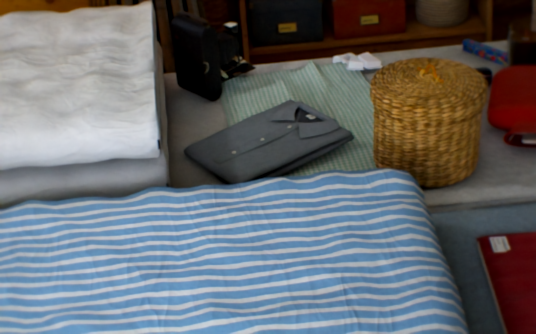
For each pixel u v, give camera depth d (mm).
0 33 2717
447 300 1789
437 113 2280
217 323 1774
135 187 2342
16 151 2280
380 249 1917
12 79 2488
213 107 2787
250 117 2634
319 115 2584
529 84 2622
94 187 2339
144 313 1811
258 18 4246
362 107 2725
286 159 2456
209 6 4172
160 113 2517
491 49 2896
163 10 3524
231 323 1771
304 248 1940
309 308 1784
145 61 2517
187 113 2770
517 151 2494
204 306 1812
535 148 2499
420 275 1845
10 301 1856
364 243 1929
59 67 2505
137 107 2334
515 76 2667
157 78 2512
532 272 2062
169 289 1858
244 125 2610
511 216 2271
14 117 2319
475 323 1985
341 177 2114
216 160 2491
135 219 2047
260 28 4266
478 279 2095
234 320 1775
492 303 2031
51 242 2013
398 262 1883
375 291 1823
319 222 2005
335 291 1829
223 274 1891
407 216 1996
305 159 2481
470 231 2234
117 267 1926
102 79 2434
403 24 4299
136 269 1911
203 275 1884
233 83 2892
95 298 1862
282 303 1806
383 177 2107
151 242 1983
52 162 2306
